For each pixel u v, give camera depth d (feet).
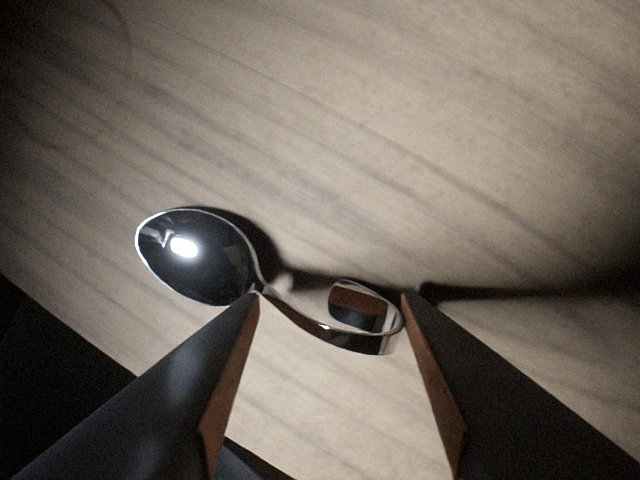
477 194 0.528
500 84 0.508
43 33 0.631
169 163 0.607
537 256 0.521
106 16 0.604
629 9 0.464
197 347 0.383
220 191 0.596
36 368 1.347
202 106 0.588
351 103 0.547
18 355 1.359
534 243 0.520
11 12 0.641
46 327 1.317
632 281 0.499
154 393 0.310
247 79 0.571
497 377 0.321
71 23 0.618
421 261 0.551
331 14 0.540
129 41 0.601
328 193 0.566
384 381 0.578
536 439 0.248
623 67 0.475
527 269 0.525
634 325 0.503
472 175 0.527
